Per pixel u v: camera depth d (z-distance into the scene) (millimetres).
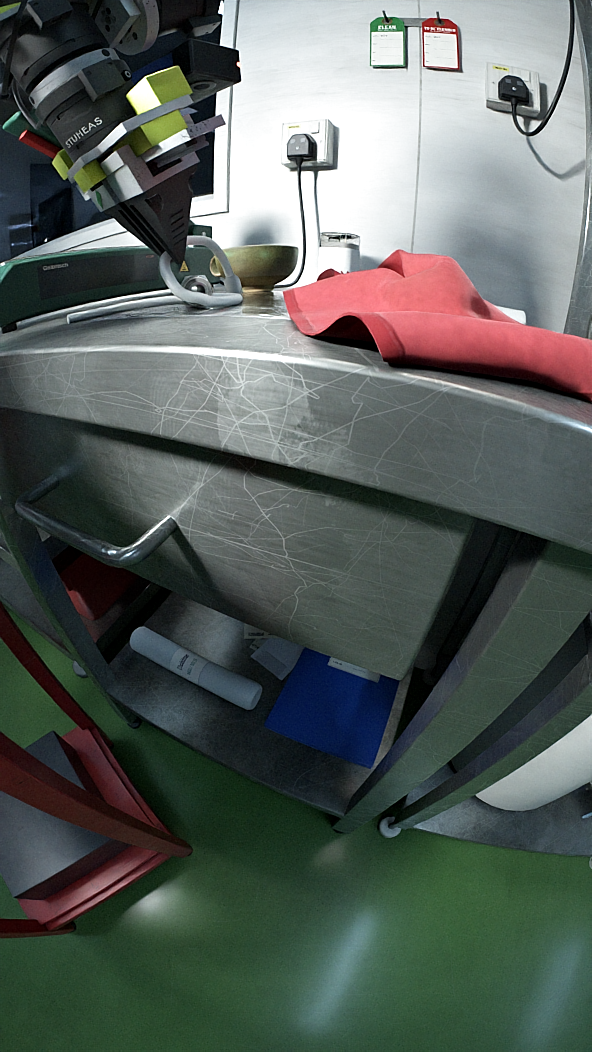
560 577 135
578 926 328
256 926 454
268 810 668
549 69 173
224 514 196
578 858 475
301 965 383
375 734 606
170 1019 245
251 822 643
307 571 193
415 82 293
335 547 176
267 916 473
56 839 387
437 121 331
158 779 703
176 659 681
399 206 453
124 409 146
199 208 563
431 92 297
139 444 194
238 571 218
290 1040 228
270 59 322
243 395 120
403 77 292
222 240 599
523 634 159
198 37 98
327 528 172
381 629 195
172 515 216
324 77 331
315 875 550
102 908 433
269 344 118
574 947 286
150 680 692
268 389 115
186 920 449
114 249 357
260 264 370
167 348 121
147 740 778
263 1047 210
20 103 97
